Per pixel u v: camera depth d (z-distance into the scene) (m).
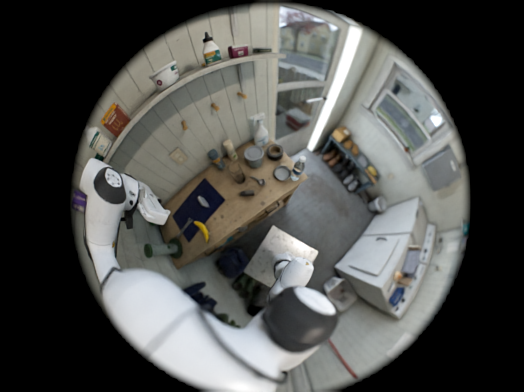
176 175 0.592
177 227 0.637
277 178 0.697
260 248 0.737
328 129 1.409
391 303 0.389
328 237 1.485
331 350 0.461
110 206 0.063
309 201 1.618
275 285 0.376
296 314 0.081
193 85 0.248
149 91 0.128
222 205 0.679
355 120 1.097
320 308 0.087
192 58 0.130
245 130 0.688
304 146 1.772
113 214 0.071
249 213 0.667
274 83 0.452
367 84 0.556
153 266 0.402
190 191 0.703
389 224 1.025
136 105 0.124
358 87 0.685
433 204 0.470
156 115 0.238
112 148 0.090
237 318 0.689
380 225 1.202
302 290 0.122
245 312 0.854
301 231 1.512
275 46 0.213
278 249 0.736
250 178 0.724
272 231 0.766
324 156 1.746
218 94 0.362
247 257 1.421
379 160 1.139
